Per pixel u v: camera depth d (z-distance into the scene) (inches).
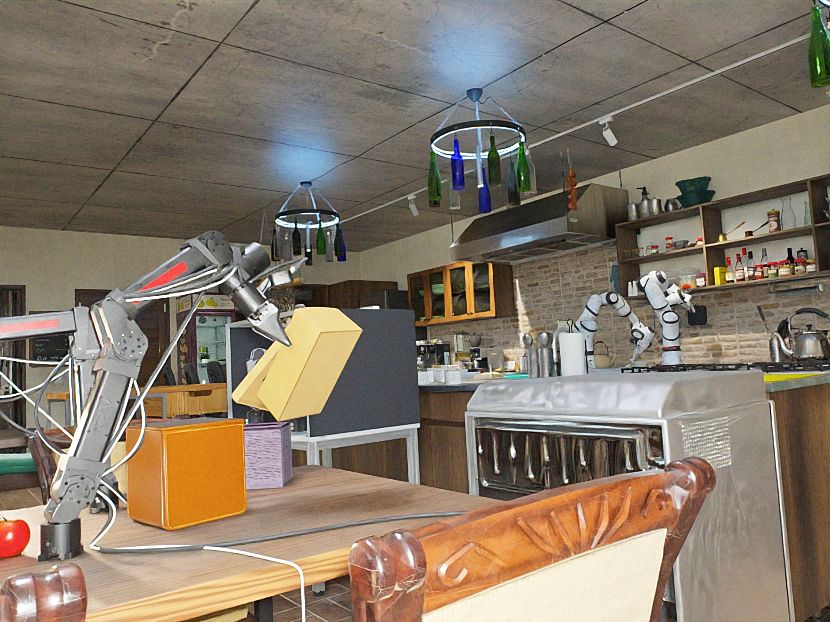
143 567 38.73
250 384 52.27
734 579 66.76
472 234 260.22
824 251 180.16
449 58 146.05
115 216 271.59
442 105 172.76
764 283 192.27
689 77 163.02
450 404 137.72
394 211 290.07
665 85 167.23
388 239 354.36
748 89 172.57
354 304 338.15
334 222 243.28
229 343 147.68
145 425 49.61
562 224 217.60
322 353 50.73
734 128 203.11
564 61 150.56
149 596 33.64
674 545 28.17
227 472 51.35
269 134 187.09
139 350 45.10
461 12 126.92
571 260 260.76
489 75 155.95
